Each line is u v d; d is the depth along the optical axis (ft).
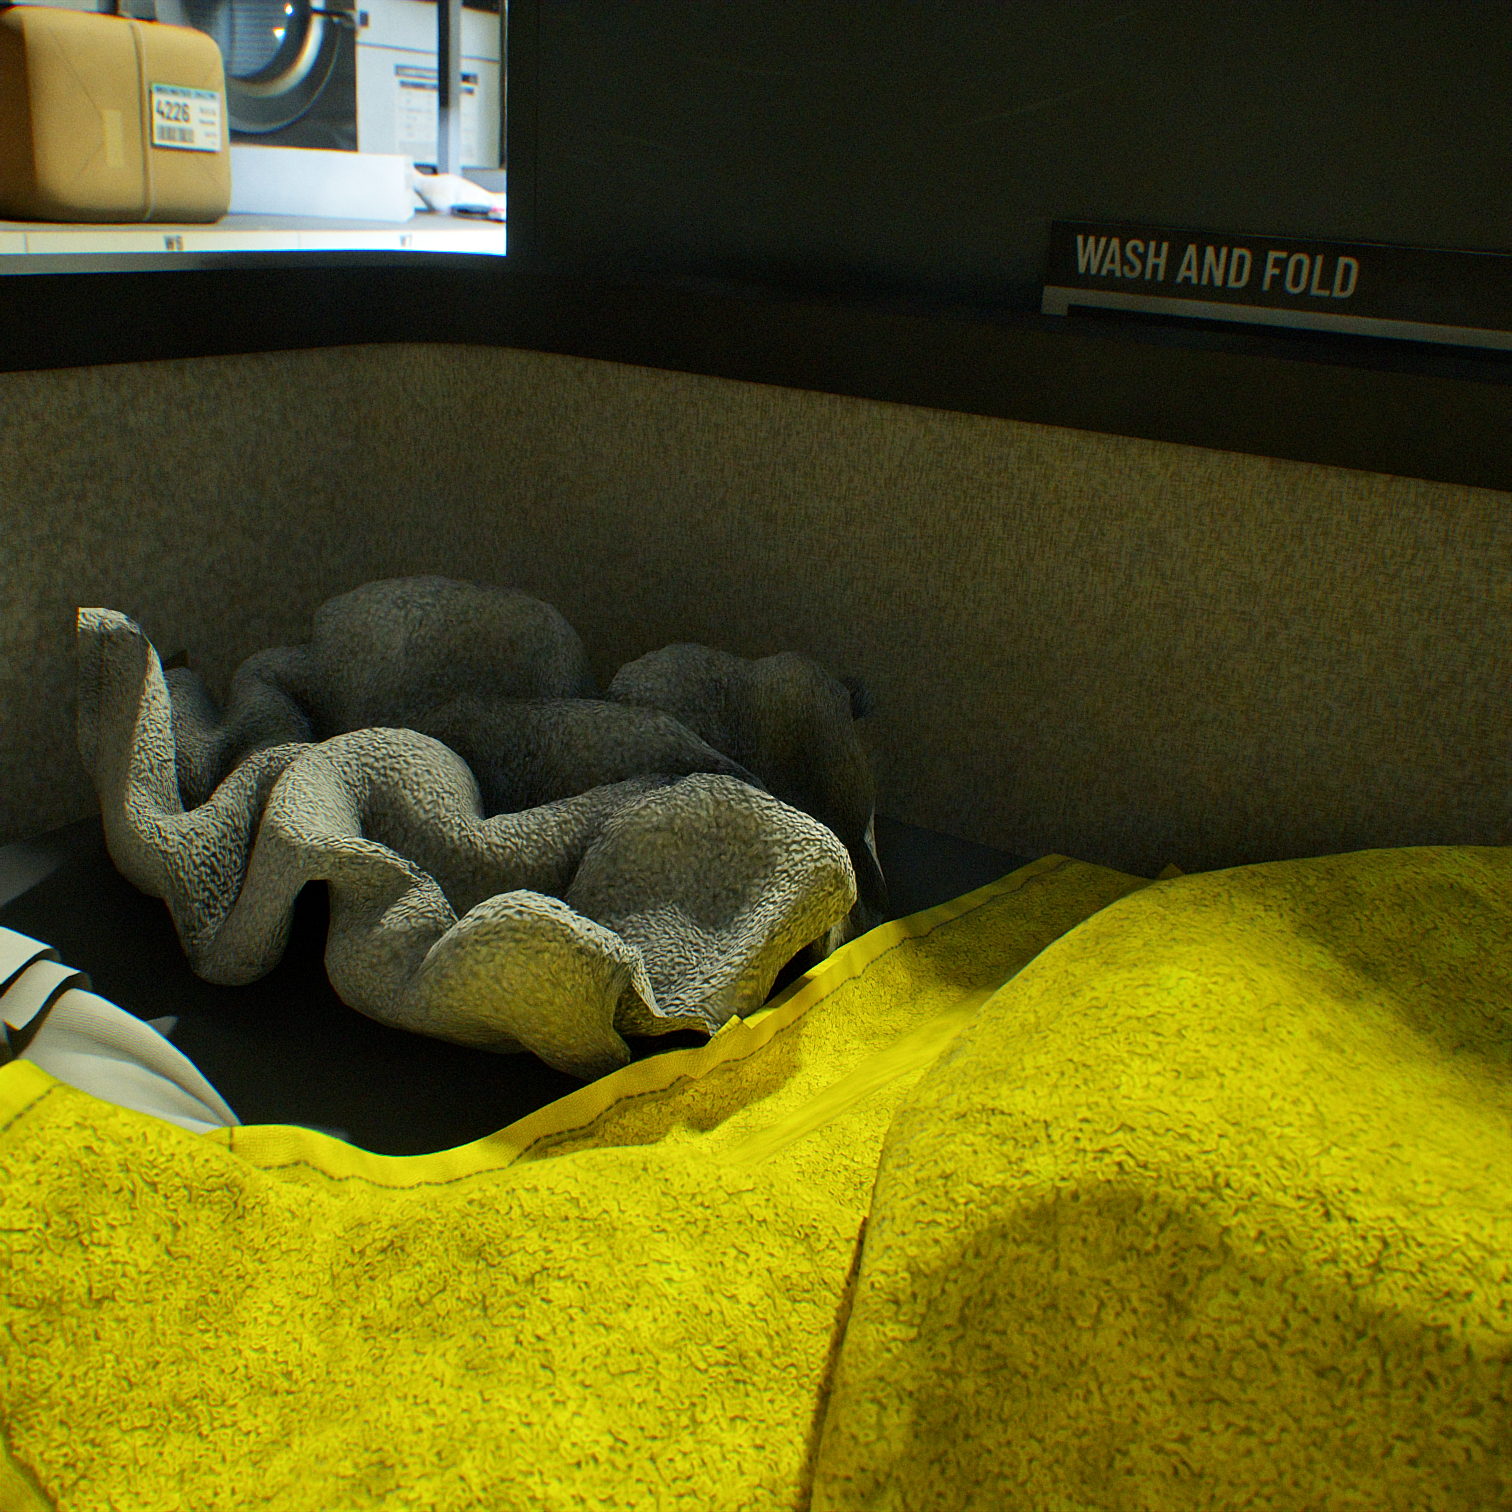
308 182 6.703
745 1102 1.249
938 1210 0.762
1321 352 1.599
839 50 1.980
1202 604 1.729
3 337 1.631
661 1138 1.192
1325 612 1.662
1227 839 1.771
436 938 1.241
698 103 2.104
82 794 1.852
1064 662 1.828
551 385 2.120
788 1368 0.801
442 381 2.146
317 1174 0.963
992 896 1.640
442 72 8.325
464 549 2.228
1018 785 1.893
